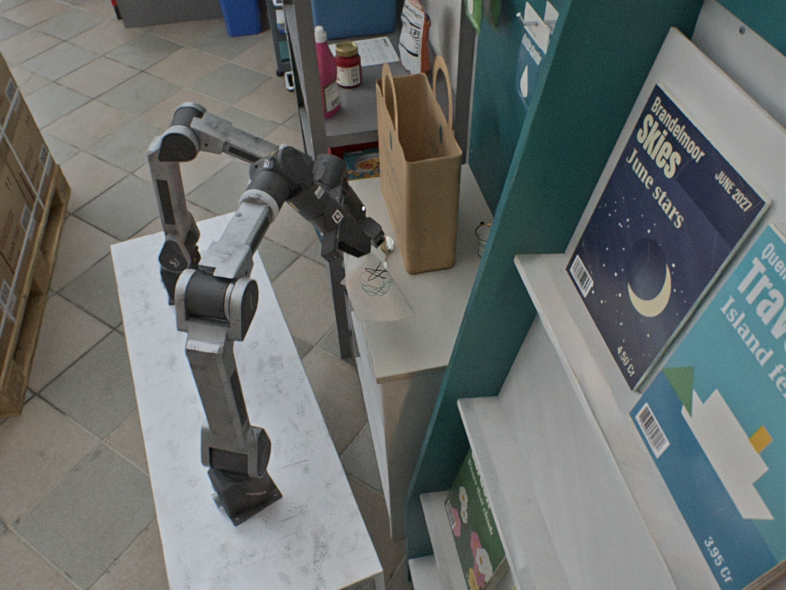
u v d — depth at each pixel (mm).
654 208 727
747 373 583
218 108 3384
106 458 2052
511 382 1126
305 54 1466
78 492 1978
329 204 1064
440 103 1722
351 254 1141
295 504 1094
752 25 578
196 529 1069
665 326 715
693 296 672
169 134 1087
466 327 1019
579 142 799
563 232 908
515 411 1114
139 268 1475
